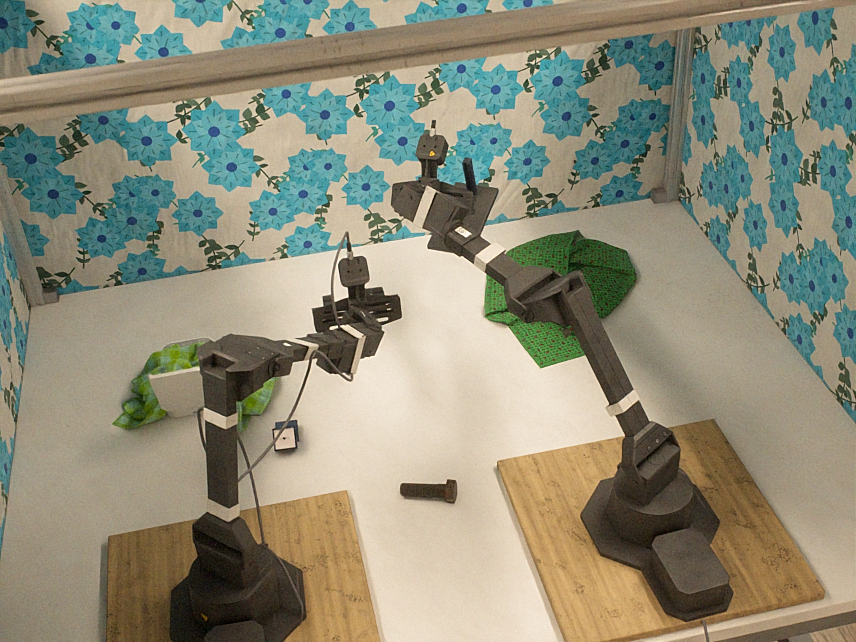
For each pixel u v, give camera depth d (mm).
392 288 2343
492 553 1747
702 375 2062
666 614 1615
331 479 1898
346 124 2296
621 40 2316
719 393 2019
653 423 1673
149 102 945
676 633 1607
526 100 2352
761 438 1919
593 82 2361
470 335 2198
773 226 2114
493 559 1737
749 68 2098
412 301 2301
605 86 2373
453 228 1748
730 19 1017
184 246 2387
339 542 1761
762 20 2016
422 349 2171
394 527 1802
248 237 2407
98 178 2249
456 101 2318
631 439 1653
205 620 1611
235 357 1454
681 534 1665
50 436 2027
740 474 1831
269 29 2140
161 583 1714
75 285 2387
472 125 2360
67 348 2238
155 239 2361
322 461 1935
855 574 1674
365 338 1707
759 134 2105
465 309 2268
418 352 2164
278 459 1945
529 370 2101
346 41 959
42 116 932
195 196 2320
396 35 964
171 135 2227
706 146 2354
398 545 1771
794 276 2065
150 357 2117
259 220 2388
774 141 2051
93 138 2196
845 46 1762
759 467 1864
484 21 986
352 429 1997
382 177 2389
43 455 1987
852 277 1862
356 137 2319
